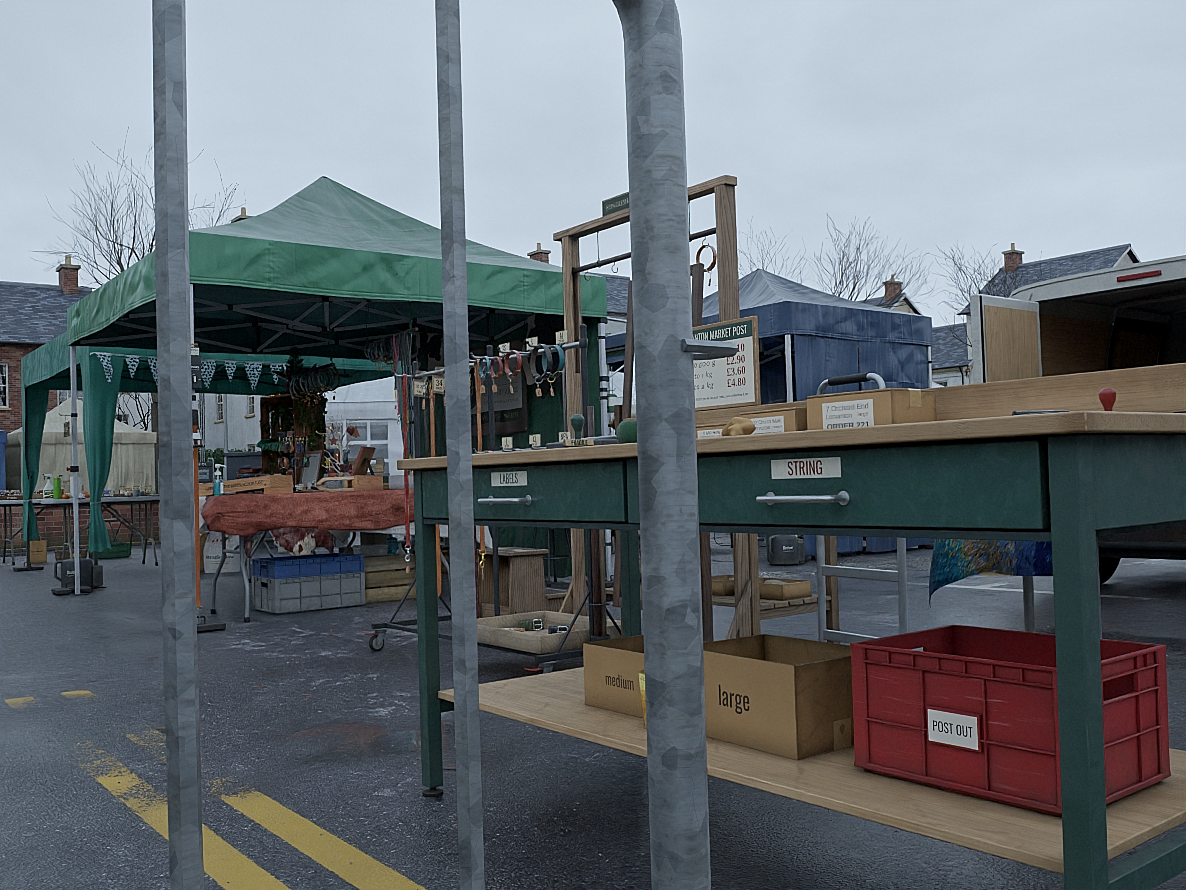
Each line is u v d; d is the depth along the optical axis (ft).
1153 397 6.434
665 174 1.994
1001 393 7.236
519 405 28.469
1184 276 18.451
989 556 8.648
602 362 25.715
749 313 31.312
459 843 1.726
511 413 28.763
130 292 22.694
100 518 29.258
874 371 32.450
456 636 1.733
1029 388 7.074
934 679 5.665
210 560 33.369
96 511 29.164
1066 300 22.295
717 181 13.778
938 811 5.294
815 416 7.570
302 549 26.569
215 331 29.939
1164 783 5.606
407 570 17.018
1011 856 4.750
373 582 23.536
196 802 1.460
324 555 23.739
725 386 9.347
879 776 5.940
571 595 16.318
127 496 37.263
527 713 7.859
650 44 2.000
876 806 5.410
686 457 1.990
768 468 5.753
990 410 7.303
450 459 1.741
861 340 32.155
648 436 1.994
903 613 11.094
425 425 16.970
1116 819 5.070
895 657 5.861
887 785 5.765
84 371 29.581
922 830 5.120
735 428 6.788
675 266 1.993
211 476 53.805
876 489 5.194
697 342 2.006
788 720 6.385
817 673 6.449
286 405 30.311
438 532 16.690
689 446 1.996
